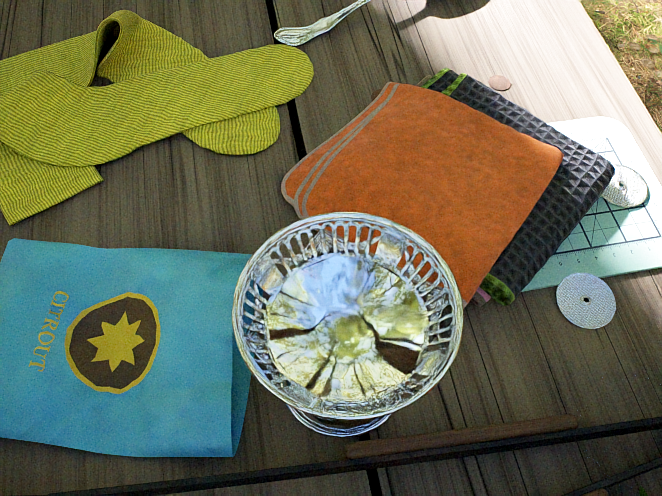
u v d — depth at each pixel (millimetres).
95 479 341
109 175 451
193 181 449
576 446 354
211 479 322
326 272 333
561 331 391
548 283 406
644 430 350
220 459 348
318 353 316
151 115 473
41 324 371
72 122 470
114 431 352
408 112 449
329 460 348
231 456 336
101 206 436
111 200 439
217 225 429
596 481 344
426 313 317
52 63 506
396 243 328
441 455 333
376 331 323
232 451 341
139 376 364
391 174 418
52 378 355
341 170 426
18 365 355
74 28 533
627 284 409
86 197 440
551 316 397
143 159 459
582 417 363
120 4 551
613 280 411
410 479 344
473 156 426
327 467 326
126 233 425
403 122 443
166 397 349
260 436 355
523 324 393
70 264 400
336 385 301
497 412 364
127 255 408
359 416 270
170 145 466
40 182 440
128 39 514
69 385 357
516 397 369
